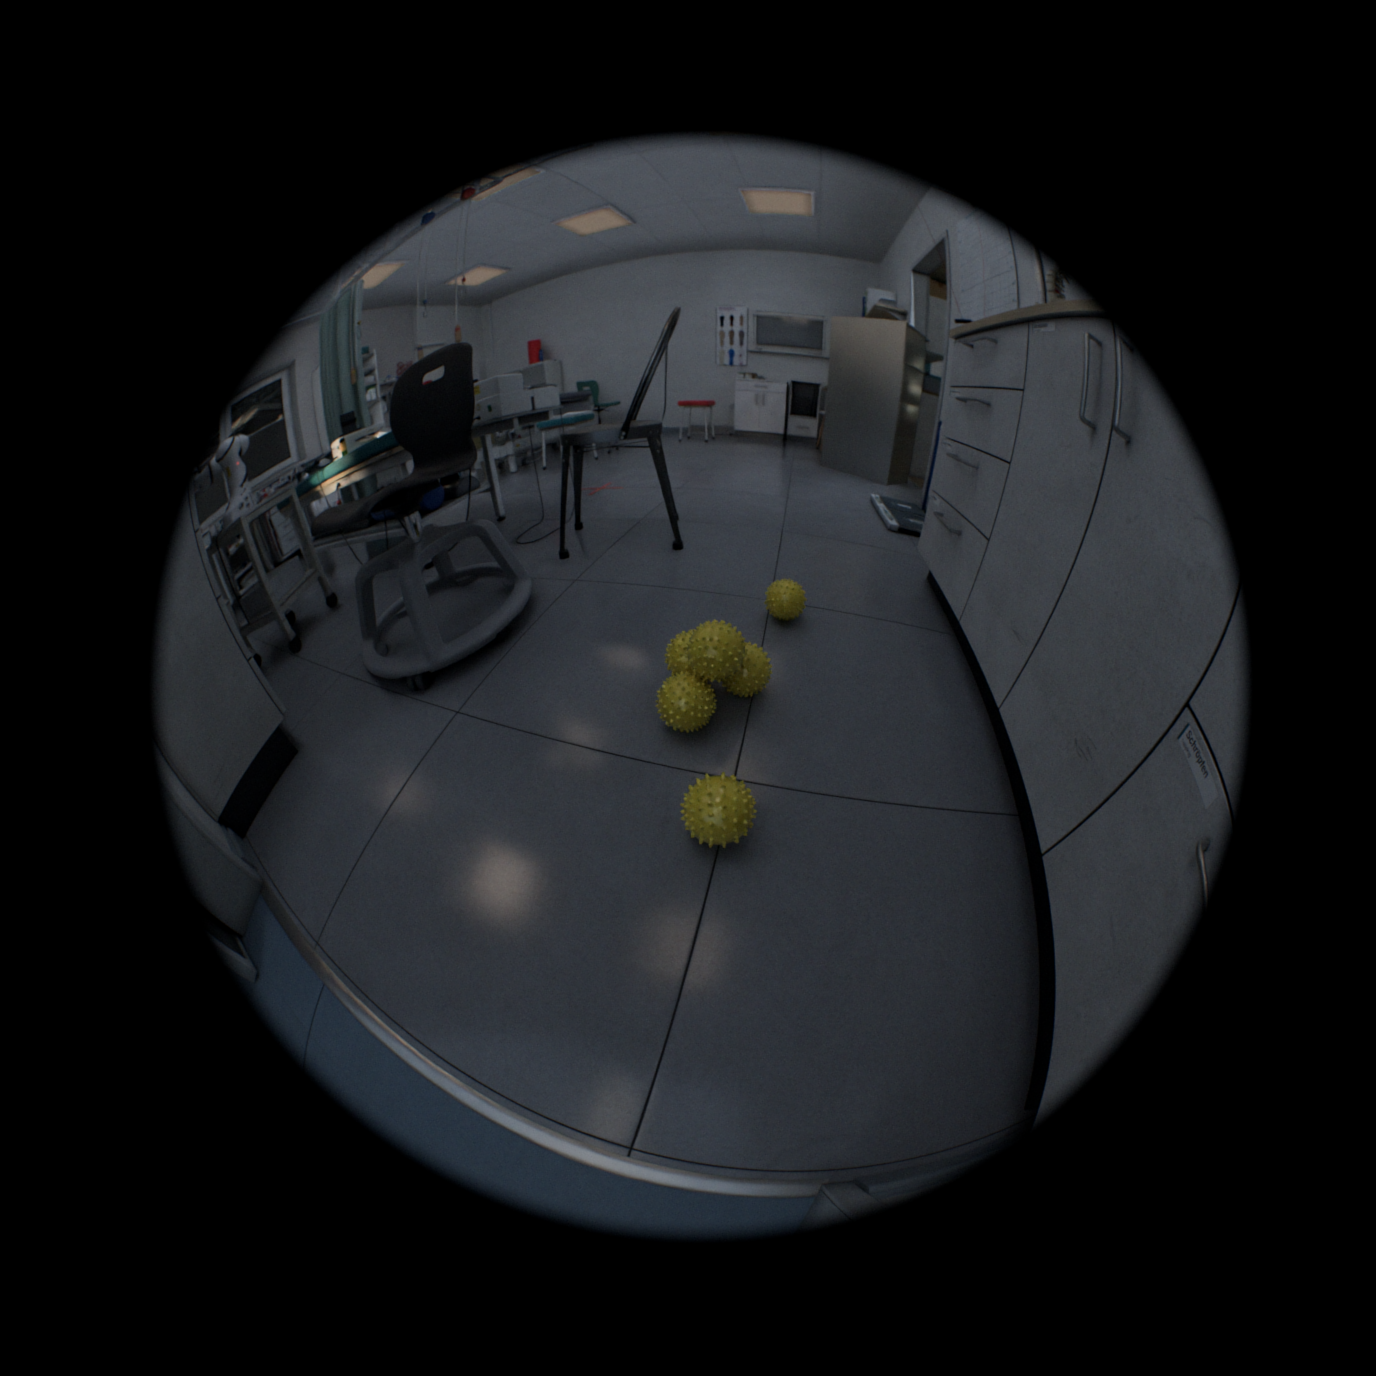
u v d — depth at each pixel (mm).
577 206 1227
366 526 1341
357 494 1865
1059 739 395
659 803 592
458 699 759
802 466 2645
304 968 264
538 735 692
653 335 3587
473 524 827
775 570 1187
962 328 546
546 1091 258
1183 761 150
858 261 2277
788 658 857
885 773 624
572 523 1576
